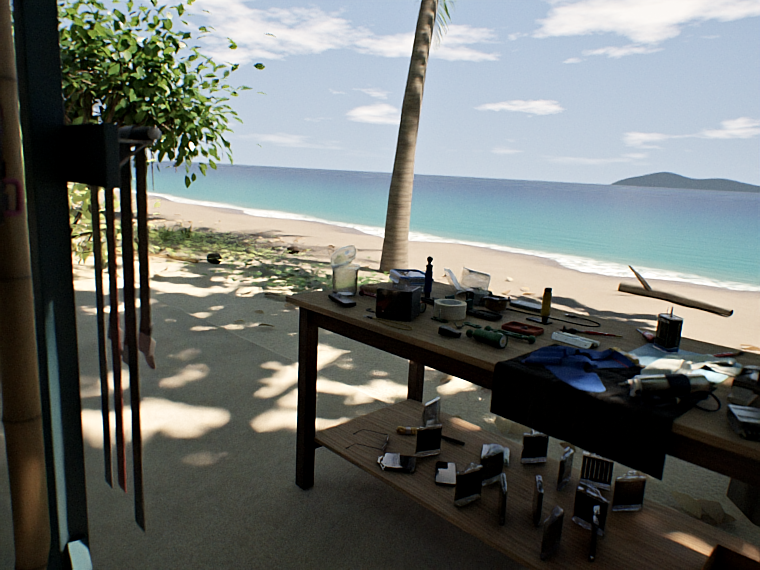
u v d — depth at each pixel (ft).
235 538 6.550
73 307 3.815
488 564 6.340
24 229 4.559
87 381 10.880
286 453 8.554
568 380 4.635
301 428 7.478
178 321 15.278
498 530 5.773
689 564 5.409
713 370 5.110
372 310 6.719
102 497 7.200
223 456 8.368
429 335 5.804
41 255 3.625
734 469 3.887
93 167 3.307
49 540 5.145
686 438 4.089
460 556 6.448
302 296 7.253
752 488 7.590
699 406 4.297
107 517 6.806
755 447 3.658
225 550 6.337
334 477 7.959
